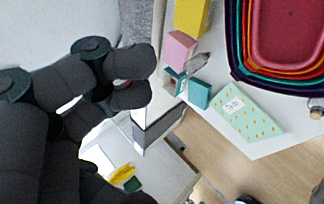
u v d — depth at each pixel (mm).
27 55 1317
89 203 60
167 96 1170
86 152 3060
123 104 69
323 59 223
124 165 2893
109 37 1793
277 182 1620
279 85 297
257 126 477
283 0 224
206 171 2815
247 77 335
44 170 50
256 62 296
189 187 2878
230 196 2657
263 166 1645
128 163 2902
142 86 69
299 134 403
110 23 1678
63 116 63
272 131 447
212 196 3313
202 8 351
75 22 1416
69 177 53
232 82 461
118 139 3242
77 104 67
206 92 544
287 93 294
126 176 2808
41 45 1343
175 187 2869
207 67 509
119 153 3097
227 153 2009
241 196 2227
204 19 379
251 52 298
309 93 271
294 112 381
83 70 53
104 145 3152
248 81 344
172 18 501
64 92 51
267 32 261
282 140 451
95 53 54
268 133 461
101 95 67
